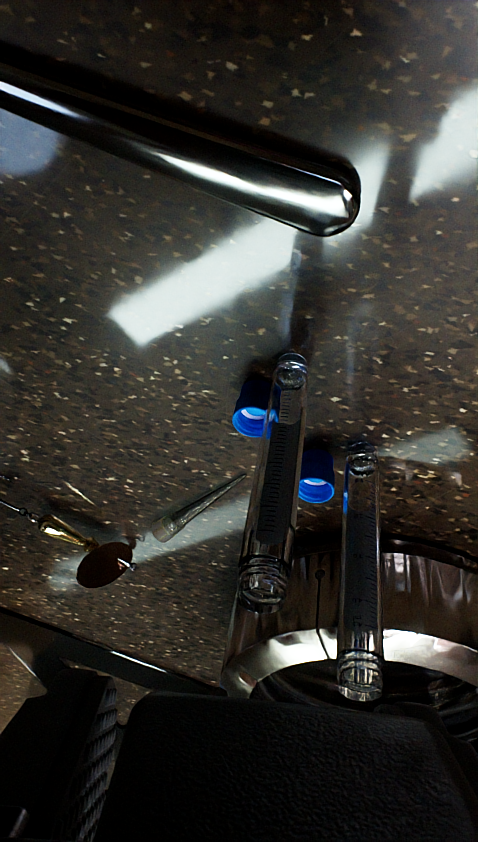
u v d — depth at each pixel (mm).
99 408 237
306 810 54
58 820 94
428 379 208
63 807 97
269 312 199
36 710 116
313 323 199
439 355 201
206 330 206
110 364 222
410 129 159
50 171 178
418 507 250
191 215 181
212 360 214
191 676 372
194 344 211
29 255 197
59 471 265
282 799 55
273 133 163
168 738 61
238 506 264
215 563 294
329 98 156
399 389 212
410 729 67
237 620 278
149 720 64
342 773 59
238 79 156
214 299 198
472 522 251
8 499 282
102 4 150
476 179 164
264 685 297
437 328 195
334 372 211
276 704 69
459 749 118
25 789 96
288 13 146
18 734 108
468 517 249
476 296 186
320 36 148
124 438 246
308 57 151
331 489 231
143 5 149
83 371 226
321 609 245
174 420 236
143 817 51
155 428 240
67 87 158
